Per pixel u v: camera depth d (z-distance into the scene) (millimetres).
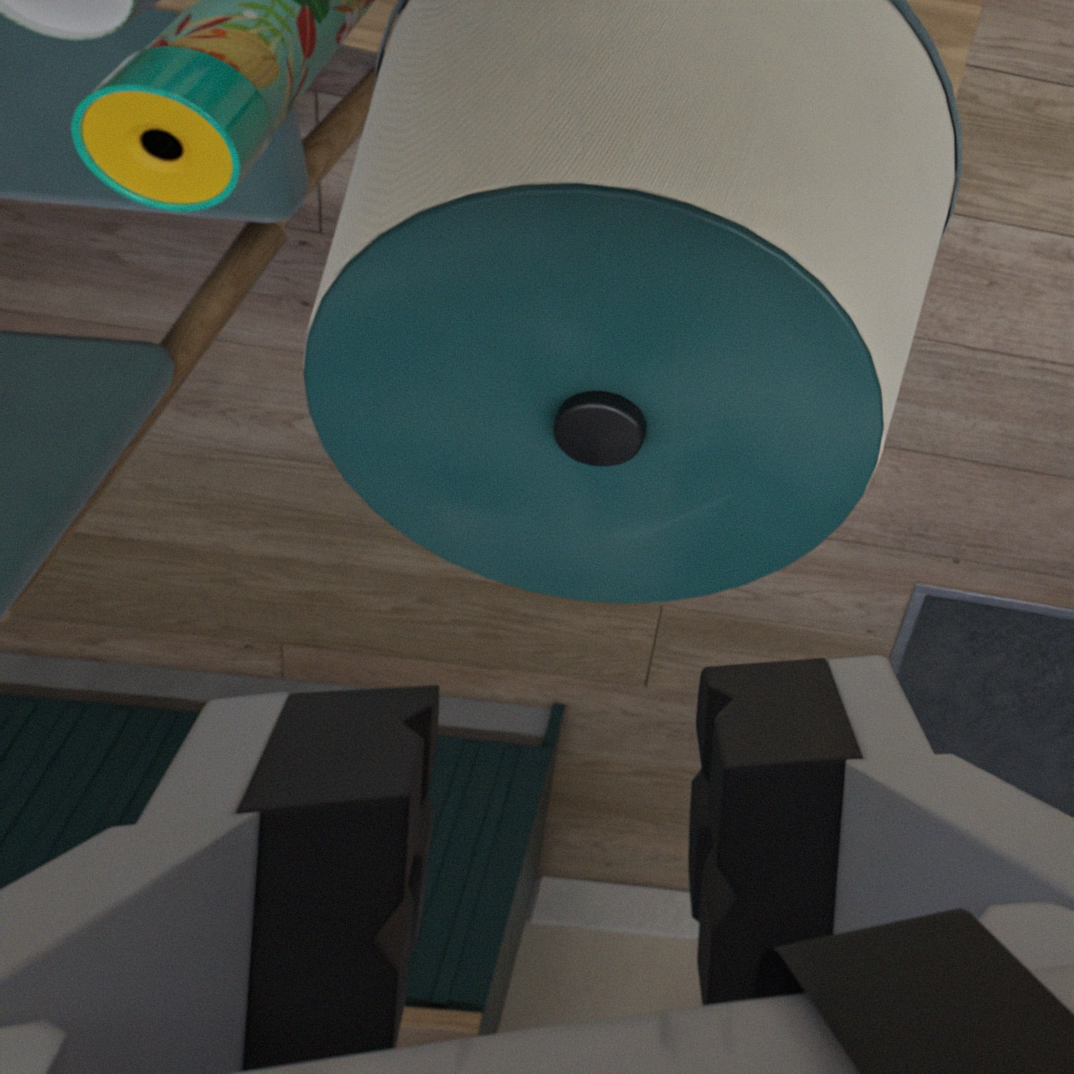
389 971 84
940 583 1954
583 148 240
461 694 2108
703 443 269
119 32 907
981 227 1574
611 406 258
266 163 970
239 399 1745
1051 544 1902
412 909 90
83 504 805
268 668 2067
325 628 2013
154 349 878
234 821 79
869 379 259
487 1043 52
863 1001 53
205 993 78
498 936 1823
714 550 288
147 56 330
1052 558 1919
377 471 274
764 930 89
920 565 1931
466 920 1825
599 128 244
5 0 467
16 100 939
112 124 326
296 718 90
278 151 971
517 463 272
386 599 1976
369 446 270
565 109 248
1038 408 1747
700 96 256
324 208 1567
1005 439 1781
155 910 74
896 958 57
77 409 825
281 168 979
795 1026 54
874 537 1897
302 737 88
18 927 69
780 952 57
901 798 85
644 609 1991
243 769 84
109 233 1591
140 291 1641
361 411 264
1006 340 1678
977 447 1790
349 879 82
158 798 81
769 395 261
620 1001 2286
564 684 2095
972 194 1546
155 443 1791
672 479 275
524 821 1948
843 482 276
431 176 244
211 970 78
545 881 2398
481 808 1950
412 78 279
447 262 242
